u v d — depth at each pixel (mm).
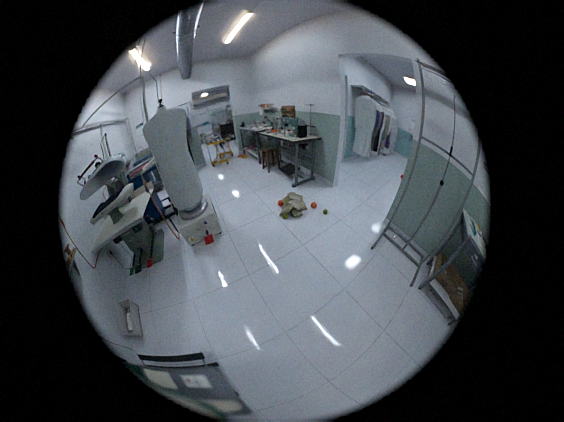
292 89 1885
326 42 801
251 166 3049
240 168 3022
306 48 1093
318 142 2047
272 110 2549
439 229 719
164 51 600
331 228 1550
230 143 5233
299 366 530
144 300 821
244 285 1116
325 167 2157
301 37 961
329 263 1219
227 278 1168
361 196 1972
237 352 636
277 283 1121
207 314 877
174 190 1099
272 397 285
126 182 996
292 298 1003
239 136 3596
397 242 1236
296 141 1745
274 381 428
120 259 1003
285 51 1395
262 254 1366
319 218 1690
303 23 675
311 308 915
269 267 1250
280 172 2704
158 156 894
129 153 1829
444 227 647
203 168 3347
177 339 615
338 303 907
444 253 632
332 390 269
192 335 691
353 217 1647
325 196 2024
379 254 1183
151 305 806
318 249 1356
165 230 1674
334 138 1743
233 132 4546
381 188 2125
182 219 1341
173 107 2157
